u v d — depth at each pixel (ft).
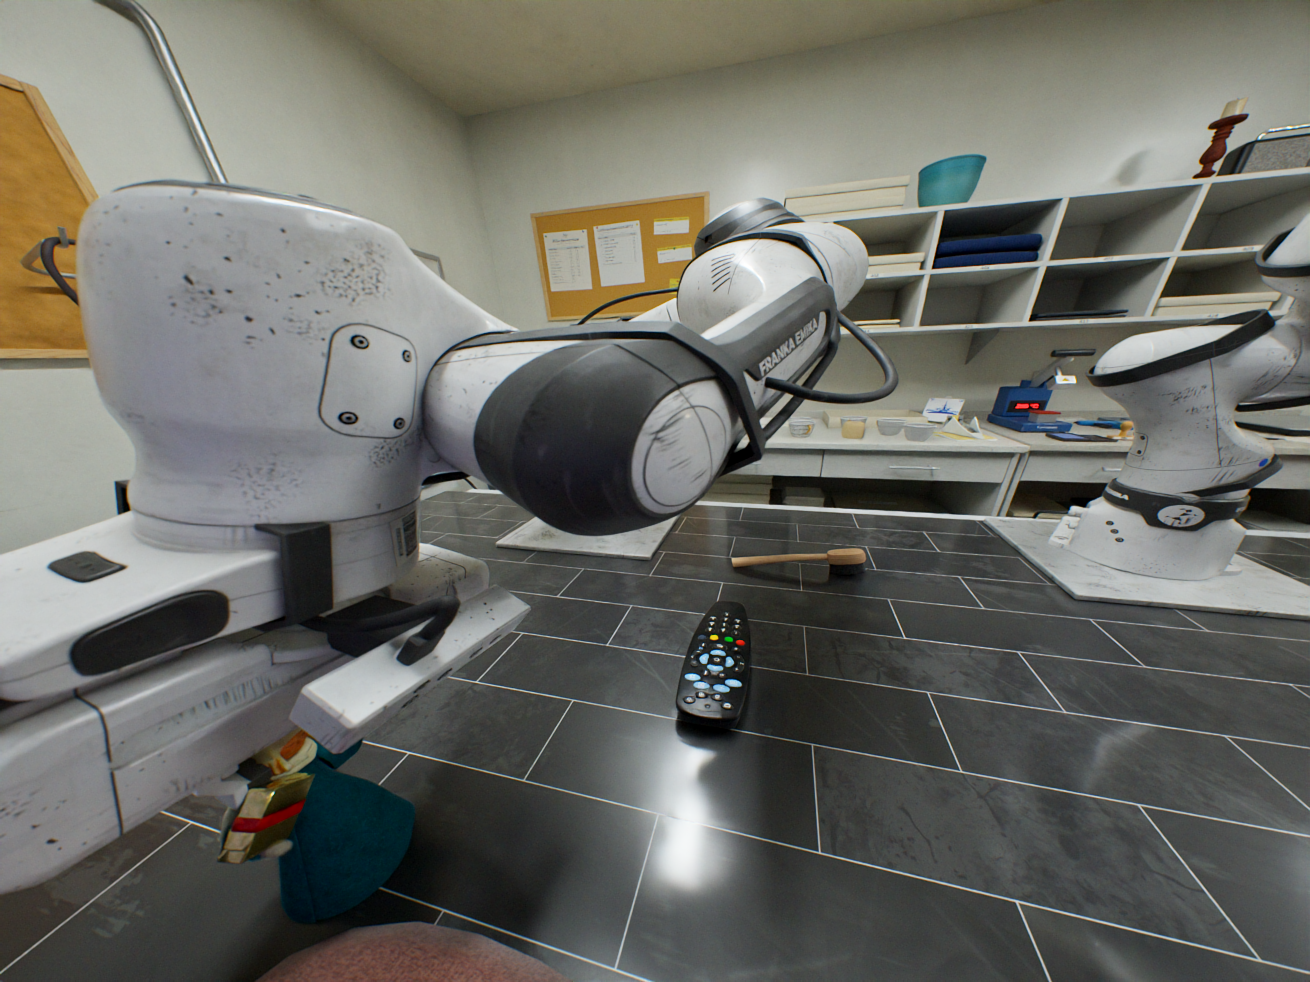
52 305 2.655
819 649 1.466
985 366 5.839
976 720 1.165
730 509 2.847
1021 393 5.343
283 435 0.433
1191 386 1.523
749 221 1.273
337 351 0.434
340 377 0.444
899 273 4.552
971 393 6.034
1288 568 1.890
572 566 2.120
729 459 0.620
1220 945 0.715
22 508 2.637
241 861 0.595
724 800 0.975
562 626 1.639
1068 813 0.925
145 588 0.403
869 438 5.008
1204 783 0.979
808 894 0.800
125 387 0.388
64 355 2.698
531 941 0.747
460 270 6.035
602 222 6.057
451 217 5.801
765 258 0.868
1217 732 1.106
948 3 4.213
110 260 0.354
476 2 4.027
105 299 0.364
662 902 0.795
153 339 0.370
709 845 0.886
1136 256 4.061
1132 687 1.260
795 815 0.939
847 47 4.710
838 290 1.056
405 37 4.425
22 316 2.553
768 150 5.285
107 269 0.356
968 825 0.908
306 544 0.467
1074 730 1.125
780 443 4.952
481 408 0.477
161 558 0.439
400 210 5.035
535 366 0.450
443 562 0.837
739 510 2.823
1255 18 4.007
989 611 1.648
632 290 6.396
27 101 2.514
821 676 1.342
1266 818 0.903
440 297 0.552
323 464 0.475
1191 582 1.748
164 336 0.370
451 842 0.907
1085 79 4.423
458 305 0.578
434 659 0.536
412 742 1.152
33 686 0.346
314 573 0.488
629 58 4.837
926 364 5.992
